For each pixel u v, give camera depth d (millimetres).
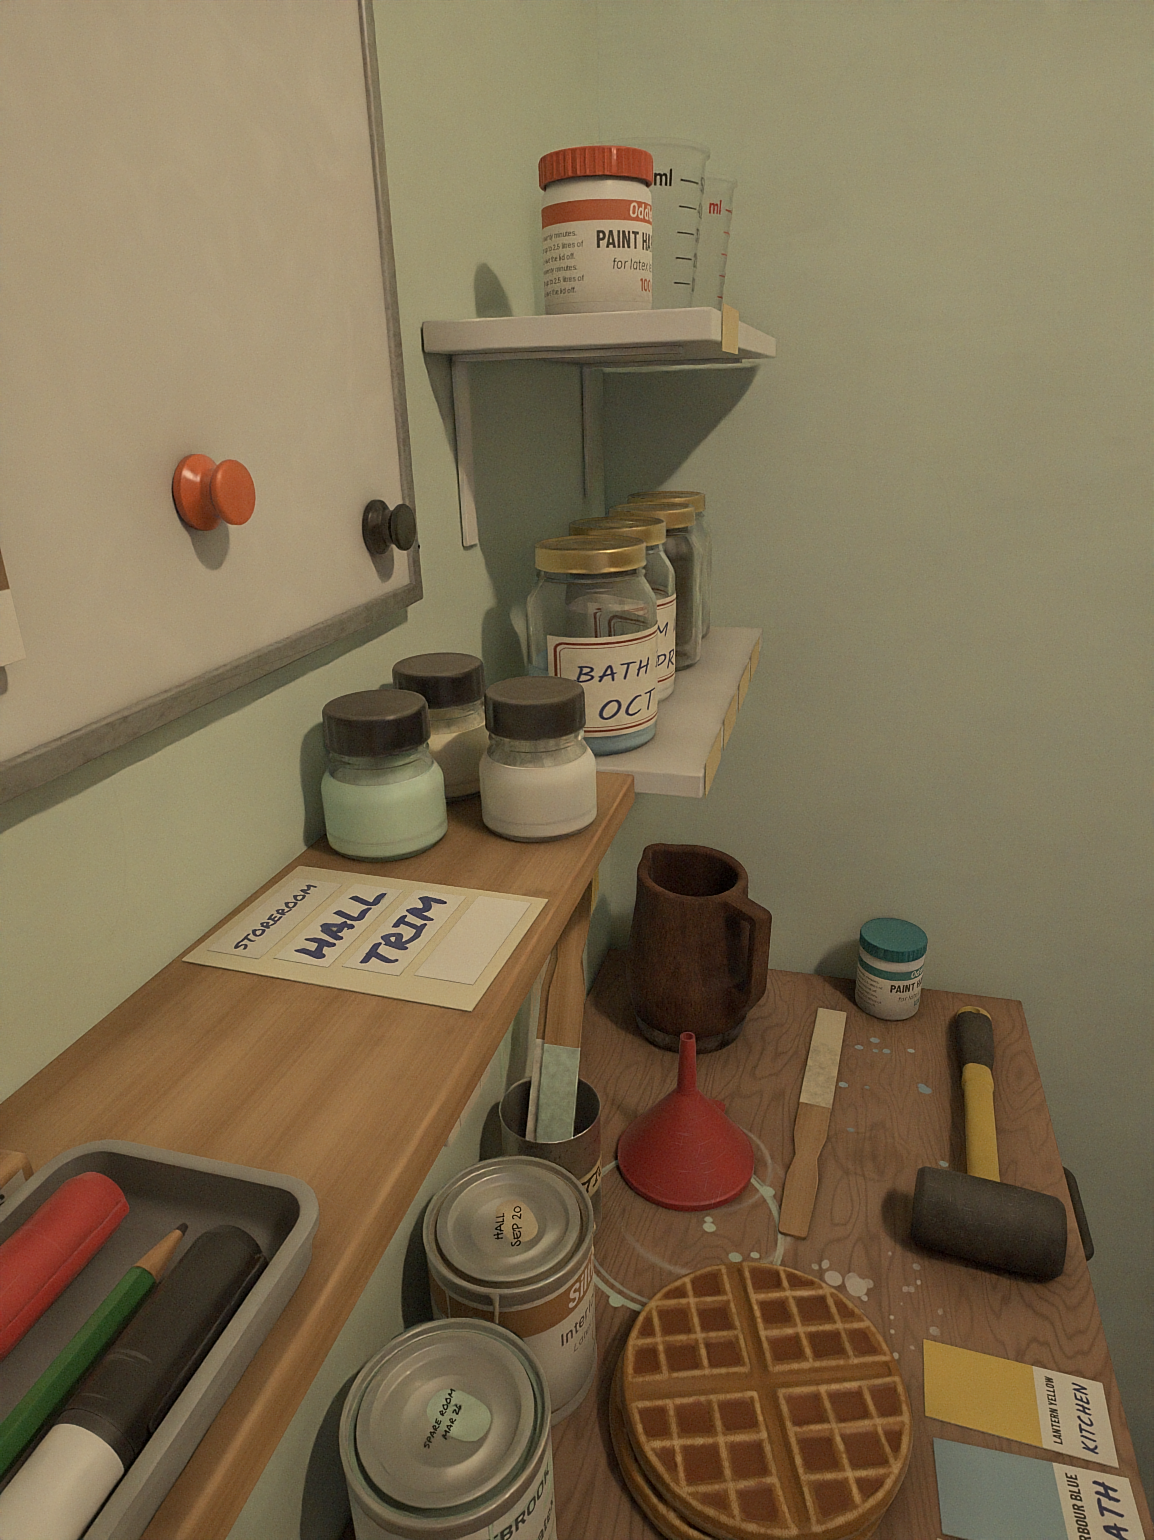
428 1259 593
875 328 846
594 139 838
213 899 397
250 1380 212
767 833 1046
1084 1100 1057
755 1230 746
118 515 314
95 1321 214
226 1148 278
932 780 976
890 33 769
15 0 263
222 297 356
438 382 569
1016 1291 690
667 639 709
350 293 443
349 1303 244
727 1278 661
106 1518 168
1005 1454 584
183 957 374
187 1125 287
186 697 348
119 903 344
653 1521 549
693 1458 552
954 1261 715
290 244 395
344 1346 544
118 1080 307
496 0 610
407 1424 495
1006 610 899
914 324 837
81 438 296
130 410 315
